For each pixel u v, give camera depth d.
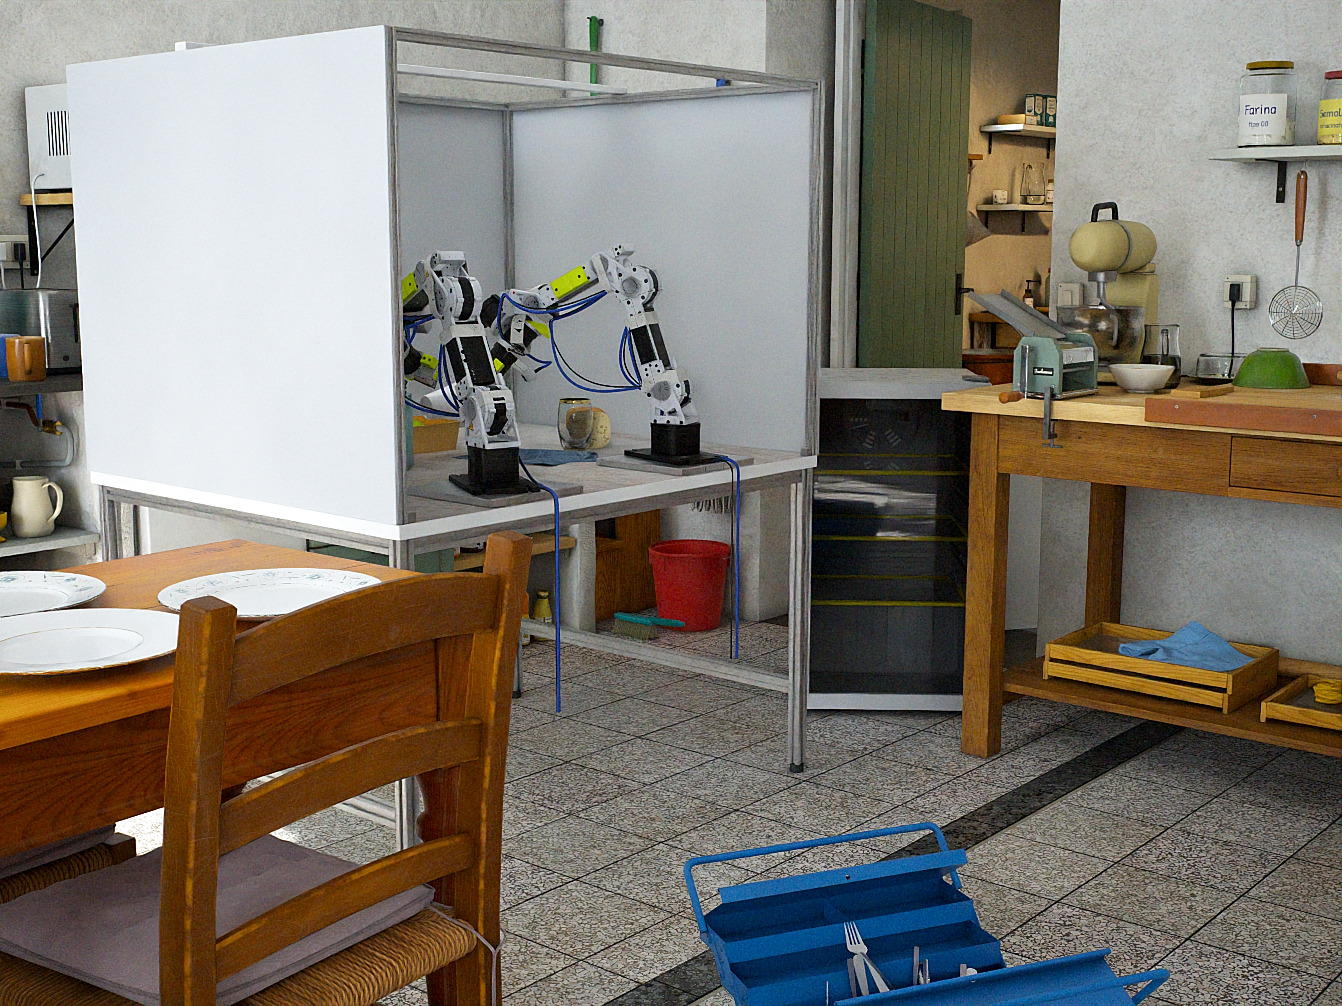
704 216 3.768
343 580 1.996
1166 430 3.465
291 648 1.475
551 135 4.055
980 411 3.684
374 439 2.745
